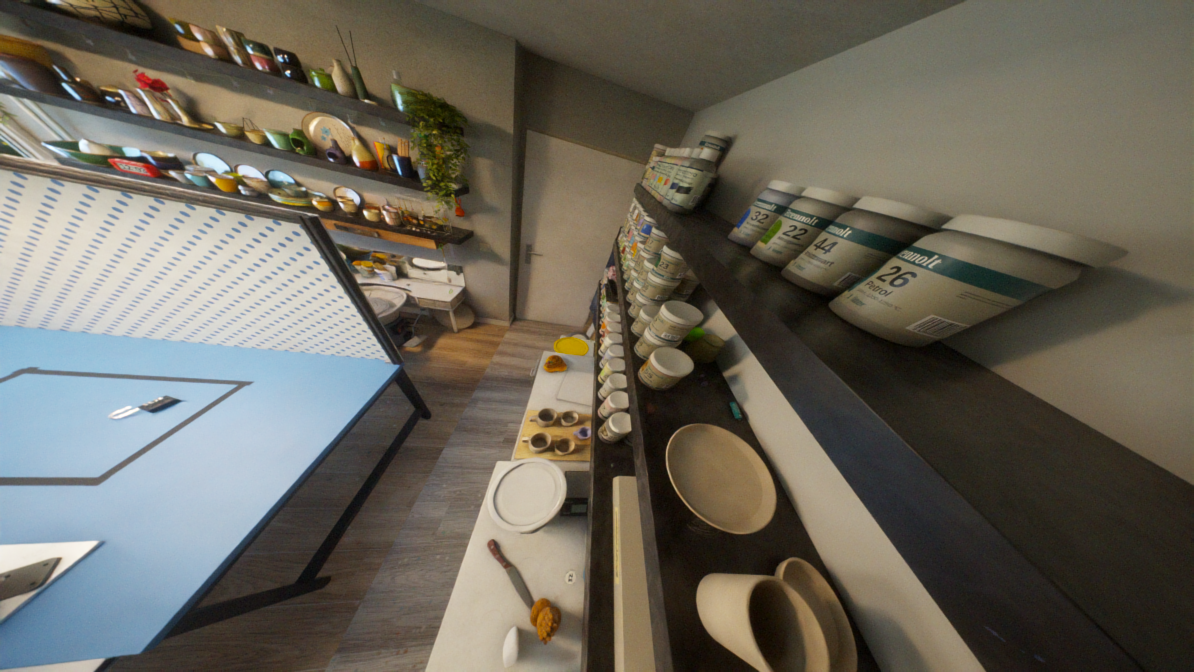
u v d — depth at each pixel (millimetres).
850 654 281
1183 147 208
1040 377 242
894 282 247
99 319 922
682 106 1423
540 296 2590
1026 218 273
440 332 2407
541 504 735
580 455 1126
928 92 389
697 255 430
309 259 755
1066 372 231
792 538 382
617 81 1321
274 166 1513
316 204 1484
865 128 470
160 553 616
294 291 850
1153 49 230
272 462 803
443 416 1771
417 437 1622
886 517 138
